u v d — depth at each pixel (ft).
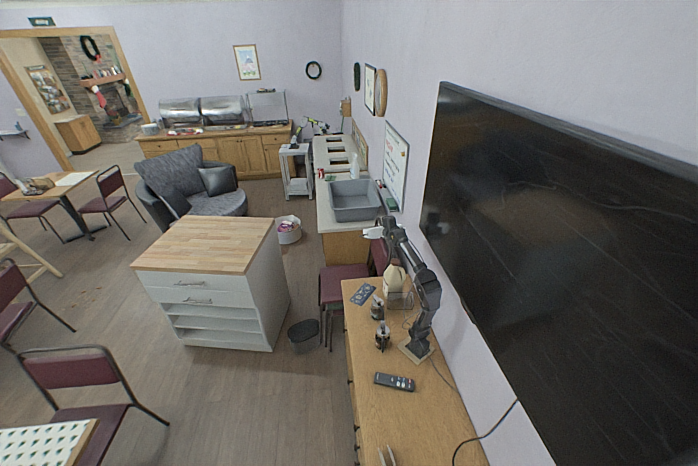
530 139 1.859
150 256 6.428
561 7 1.974
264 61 15.777
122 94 26.585
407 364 4.499
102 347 4.844
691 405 1.127
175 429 6.390
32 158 17.536
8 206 15.585
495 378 3.174
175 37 14.836
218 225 7.396
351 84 12.857
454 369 4.251
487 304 2.530
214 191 12.660
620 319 1.376
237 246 6.626
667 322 1.184
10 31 14.110
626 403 1.380
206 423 6.469
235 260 6.213
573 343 1.657
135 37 14.690
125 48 14.908
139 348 8.106
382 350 4.501
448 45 3.618
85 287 10.207
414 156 5.240
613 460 1.471
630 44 1.569
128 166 19.971
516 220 2.059
